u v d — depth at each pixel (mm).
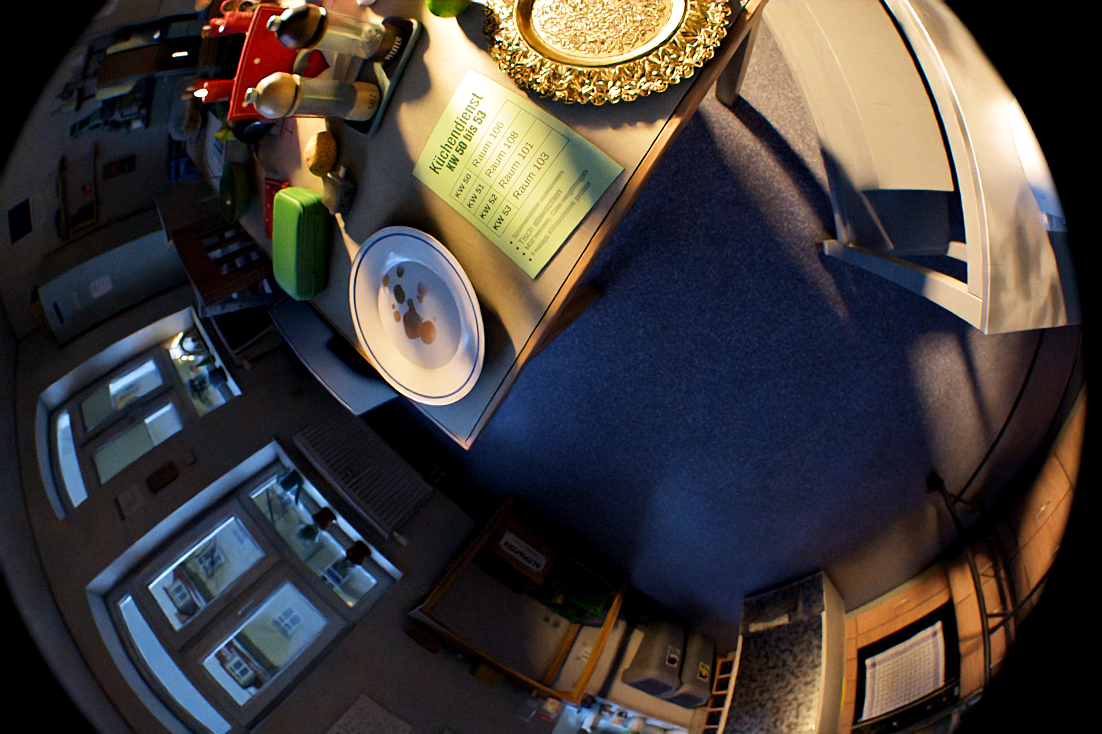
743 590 1317
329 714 820
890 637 591
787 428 934
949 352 498
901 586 775
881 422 730
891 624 643
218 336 1836
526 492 1697
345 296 518
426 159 338
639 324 1053
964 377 469
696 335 977
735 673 953
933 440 604
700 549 1333
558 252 325
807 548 1048
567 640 1559
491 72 259
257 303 1510
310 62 270
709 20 145
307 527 1505
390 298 460
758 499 1091
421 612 1133
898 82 183
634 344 1091
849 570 958
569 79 228
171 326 1719
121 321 1335
